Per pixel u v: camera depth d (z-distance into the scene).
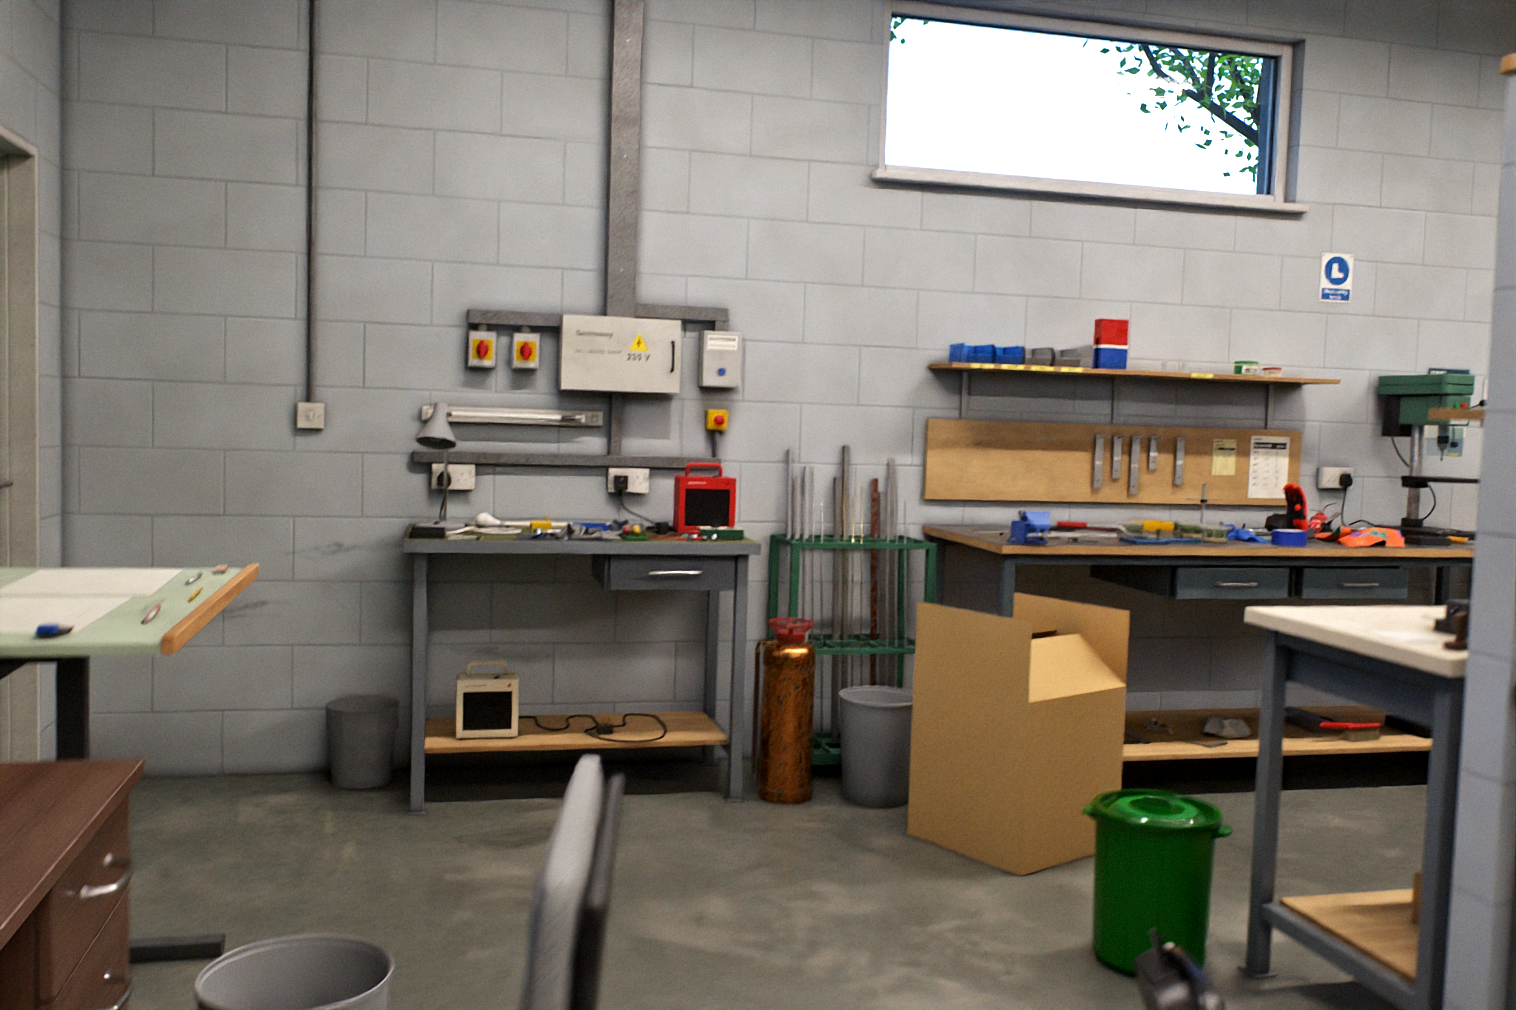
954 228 4.996
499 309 4.613
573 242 4.658
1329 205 5.378
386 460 4.558
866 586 5.015
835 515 4.917
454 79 4.521
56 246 4.211
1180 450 5.255
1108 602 5.267
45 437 4.128
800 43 4.802
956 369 4.994
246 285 4.409
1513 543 2.353
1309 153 5.339
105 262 4.301
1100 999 2.969
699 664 4.880
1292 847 4.103
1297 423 5.416
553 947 1.119
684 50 4.703
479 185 4.566
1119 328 5.025
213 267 4.380
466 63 4.527
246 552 4.470
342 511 4.535
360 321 4.504
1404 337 5.509
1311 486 5.453
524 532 4.414
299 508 4.501
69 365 4.297
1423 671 2.611
